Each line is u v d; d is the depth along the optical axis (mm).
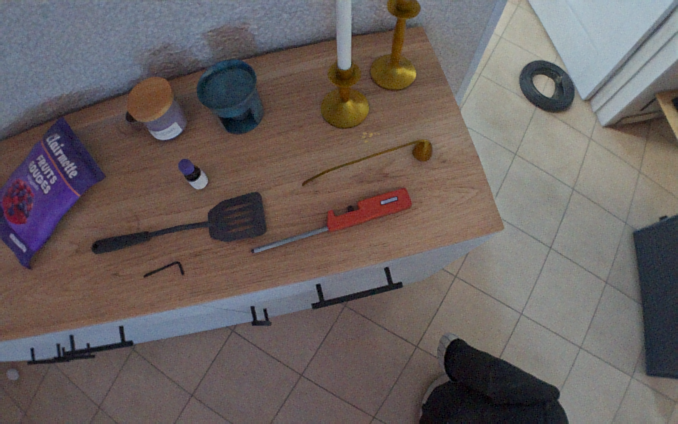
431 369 1346
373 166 659
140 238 605
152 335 1036
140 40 603
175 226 610
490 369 886
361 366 1350
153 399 1299
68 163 601
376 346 1371
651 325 1309
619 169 1577
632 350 1346
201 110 692
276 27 679
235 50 709
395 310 1408
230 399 1309
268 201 641
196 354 1354
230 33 661
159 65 681
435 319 1398
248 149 668
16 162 667
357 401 1314
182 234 625
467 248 754
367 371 1345
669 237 1238
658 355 1243
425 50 732
